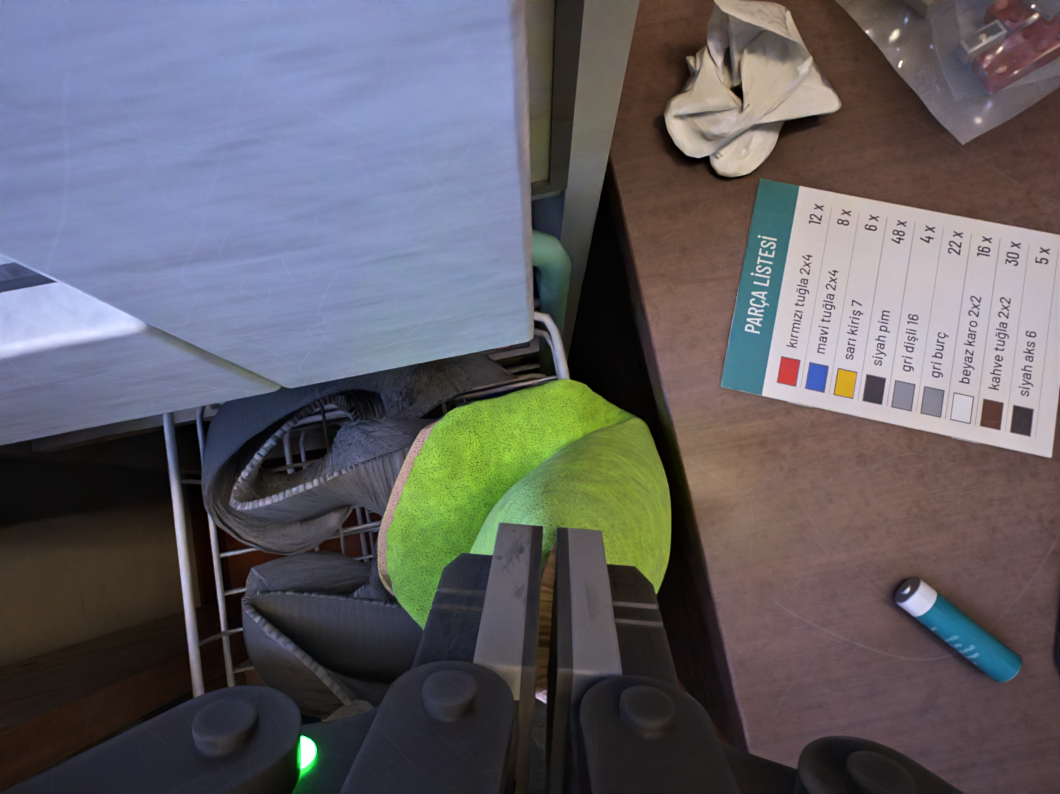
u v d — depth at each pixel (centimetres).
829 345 33.0
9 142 6.1
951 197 34.2
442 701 6.3
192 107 6.1
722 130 32.5
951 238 33.7
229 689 6.5
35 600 66.4
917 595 29.9
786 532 31.8
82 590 73.1
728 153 33.9
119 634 68.0
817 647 31.0
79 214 7.5
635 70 35.6
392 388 36.4
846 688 30.7
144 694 34.7
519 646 7.6
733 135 33.1
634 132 35.1
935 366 32.8
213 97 6.0
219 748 5.8
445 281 11.7
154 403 15.9
